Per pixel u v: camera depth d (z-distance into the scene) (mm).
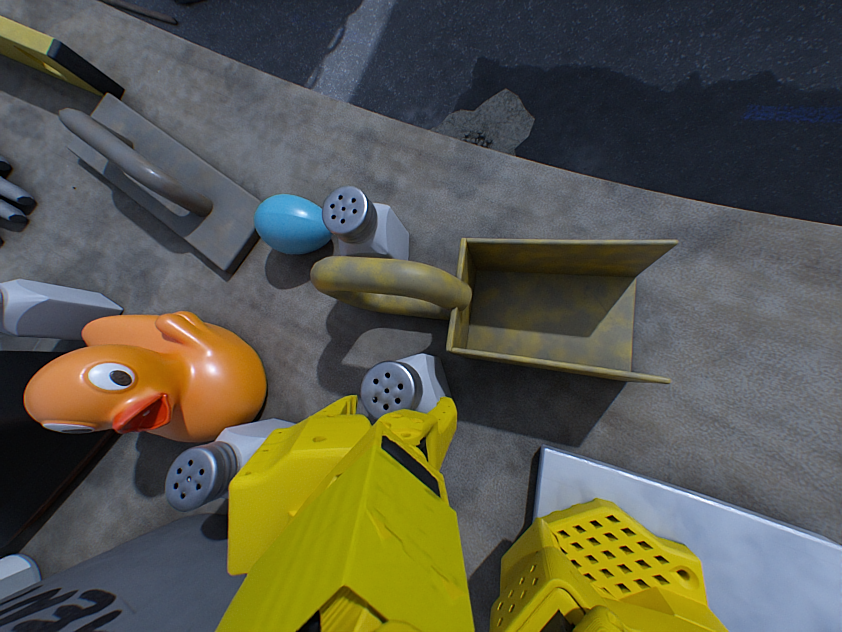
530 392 275
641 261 233
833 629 206
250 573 88
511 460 270
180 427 295
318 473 108
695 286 259
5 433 302
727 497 234
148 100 466
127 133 444
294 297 357
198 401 292
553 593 150
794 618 209
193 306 390
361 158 365
